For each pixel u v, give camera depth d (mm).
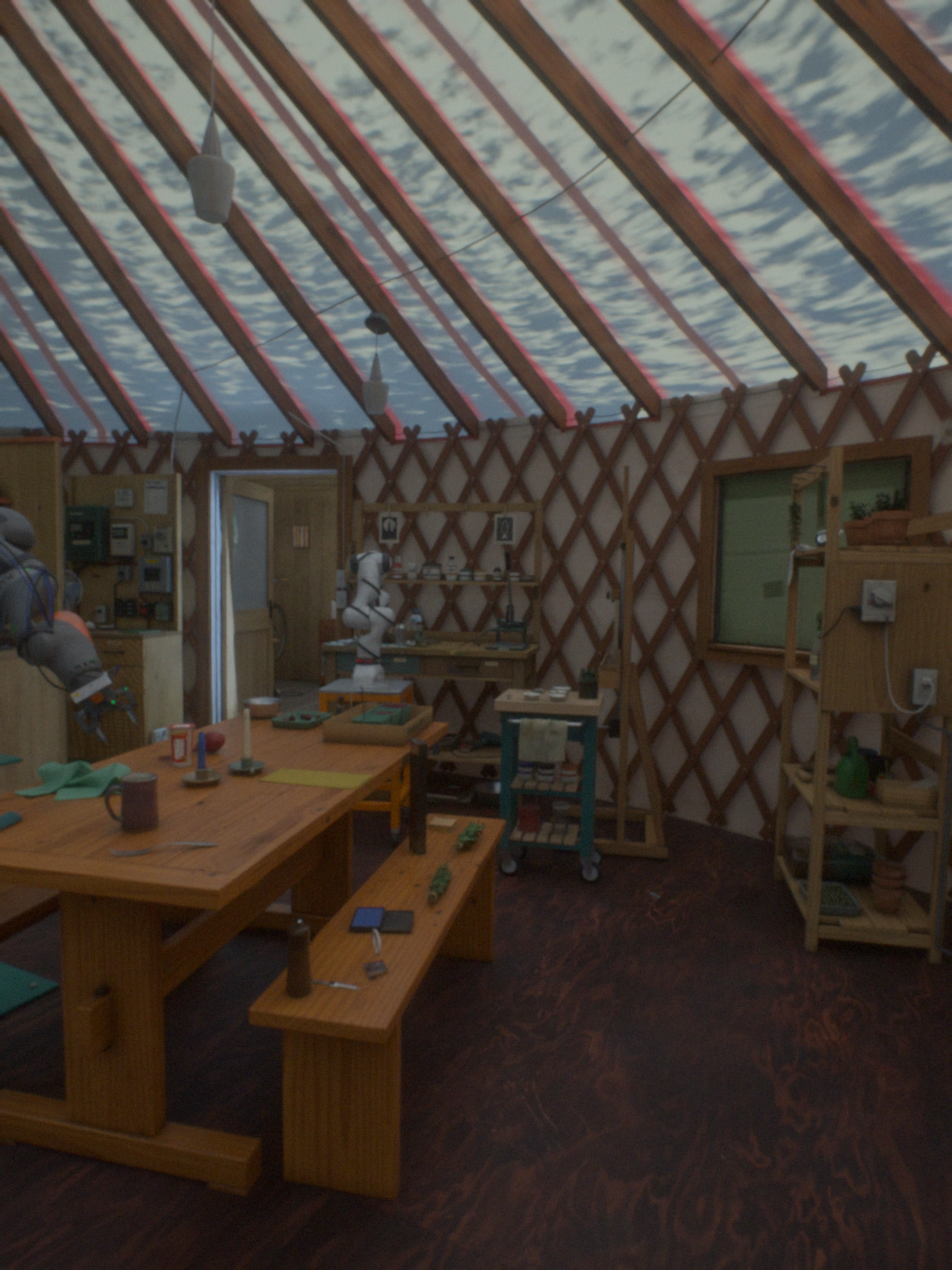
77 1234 1467
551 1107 1871
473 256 3479
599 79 2485
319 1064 1585
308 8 2433
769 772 3849
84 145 3138
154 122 3016
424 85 2719
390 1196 1573
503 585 4834
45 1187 1580
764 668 3852
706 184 2737
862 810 2632
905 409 3237
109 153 3251
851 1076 2001
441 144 2860
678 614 4168
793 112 2358
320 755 2309
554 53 2432
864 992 2423
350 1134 1582
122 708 1875
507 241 3207
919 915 2744
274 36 2678
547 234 3252
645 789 4379
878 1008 2330
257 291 3999
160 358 4469
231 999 2325
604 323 3744
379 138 2976
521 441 4763
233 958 2577
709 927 2879
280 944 2685
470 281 3689
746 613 3873
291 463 5242
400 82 2693
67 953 1640
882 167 2413
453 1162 1685
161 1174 1628
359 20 2544
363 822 4051
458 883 2119
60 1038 2101
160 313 4251
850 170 2478
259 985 2410
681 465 4153
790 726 3294
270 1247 1454
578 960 2612
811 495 3583
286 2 2532
